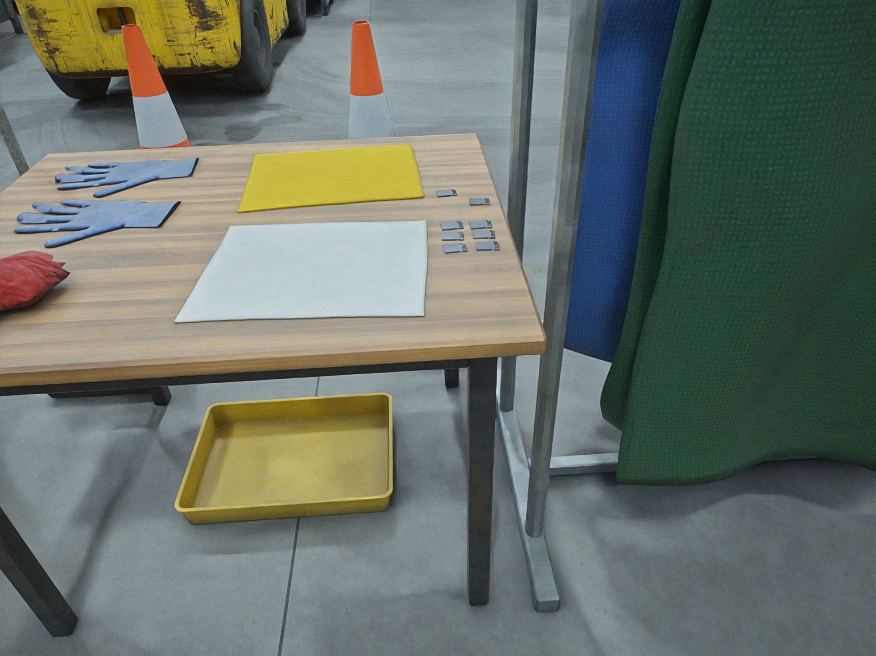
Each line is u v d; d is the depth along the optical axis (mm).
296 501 1224
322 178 1088
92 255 890
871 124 691
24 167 1295
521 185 1112
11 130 1255
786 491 1286
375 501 1241
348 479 1337
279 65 4339
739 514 1244
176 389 1596
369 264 843
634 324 965
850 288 851
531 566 1119
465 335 712
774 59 631
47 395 1590
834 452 1049
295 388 1586
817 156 690
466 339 706
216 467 1375
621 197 1088
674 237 770
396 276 816
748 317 824
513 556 1181
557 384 947
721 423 954
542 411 978
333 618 1092
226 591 1138
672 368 889
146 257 881
